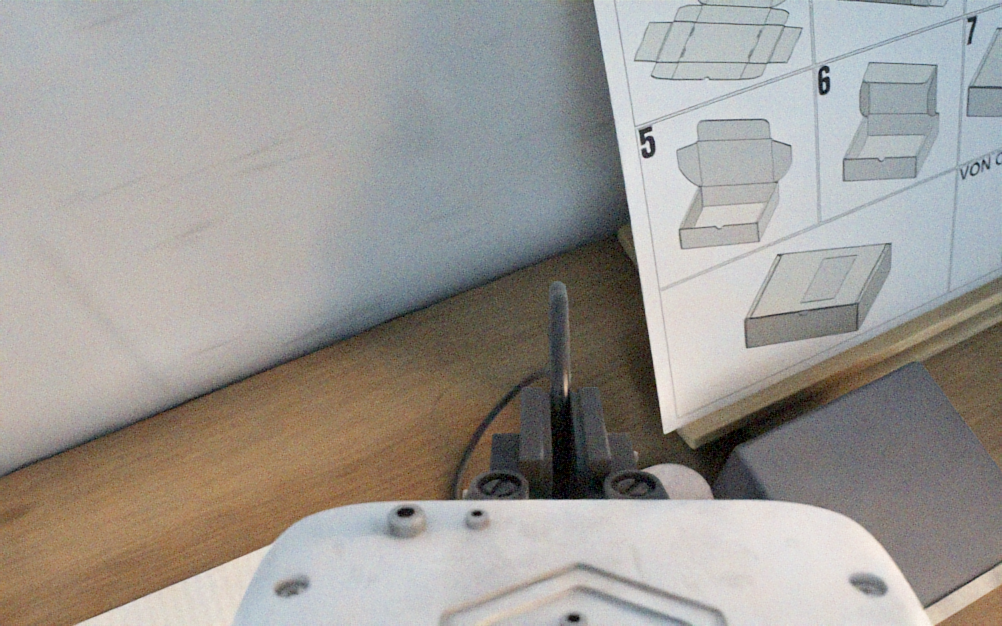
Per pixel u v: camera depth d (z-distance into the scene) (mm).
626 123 359
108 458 489
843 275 451
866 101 399
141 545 461
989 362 497
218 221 409
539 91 431
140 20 303
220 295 456
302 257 460
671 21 343
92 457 490
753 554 117
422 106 405
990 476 383
